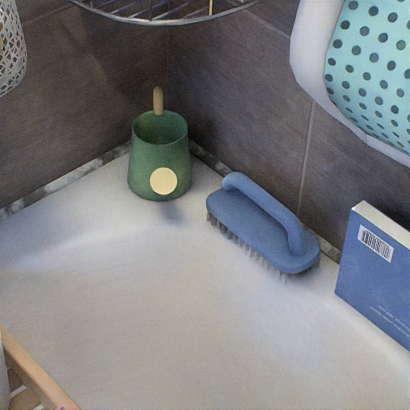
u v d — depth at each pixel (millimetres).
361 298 1028
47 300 1130
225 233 1118
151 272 1172
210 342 1232
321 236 1113
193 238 1134
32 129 1091
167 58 1189
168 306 1205
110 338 1221
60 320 1162
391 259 960
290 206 1133
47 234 1110
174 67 1185
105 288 1163
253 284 1131
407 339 1000
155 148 1108
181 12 1121
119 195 1162
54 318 1154
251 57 1060
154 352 1258
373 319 1029
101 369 1248
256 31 1033
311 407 1147
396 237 946
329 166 1043
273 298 1116
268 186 1148
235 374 1234
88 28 1065
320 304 1061
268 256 1052
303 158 1072
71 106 1115
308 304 1075
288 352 1138
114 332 1216
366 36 782
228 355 1225
